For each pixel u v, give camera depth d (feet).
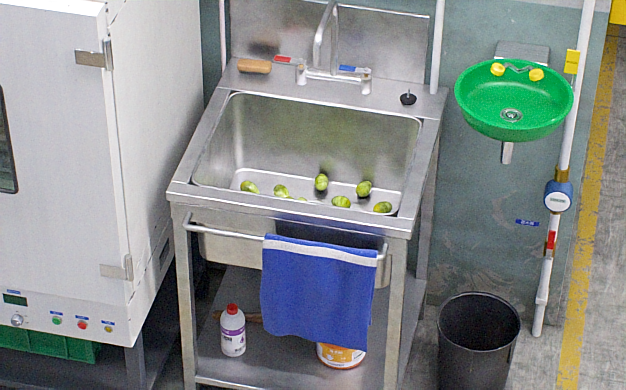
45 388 13.059
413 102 12.559
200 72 12.915
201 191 11.640
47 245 11.502
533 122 11.859
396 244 11.420
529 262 13.938
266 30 12.833
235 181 13.073
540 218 13.557
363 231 11.412
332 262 11.385
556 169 12.913
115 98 10.623
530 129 11.424
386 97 12.659
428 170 11.975
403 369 13.164
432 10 12.364
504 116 11.915
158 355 13.384
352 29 12.615
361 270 11.374
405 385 13.767
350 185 13.044
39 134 10.752
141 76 11.163
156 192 12.098
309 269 11.491
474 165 13.334
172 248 12.905
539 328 14.215
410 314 13.713
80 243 11.400
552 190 12.900
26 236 11.491
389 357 12.313
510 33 12.332
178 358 14.003
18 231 11.476
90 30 10.013
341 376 13.089
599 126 16.953
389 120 12.517
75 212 11.191
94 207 11.109
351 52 12.774
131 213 11.472
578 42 12.033
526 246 13.817
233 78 12.853
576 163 13.051
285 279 11.614
